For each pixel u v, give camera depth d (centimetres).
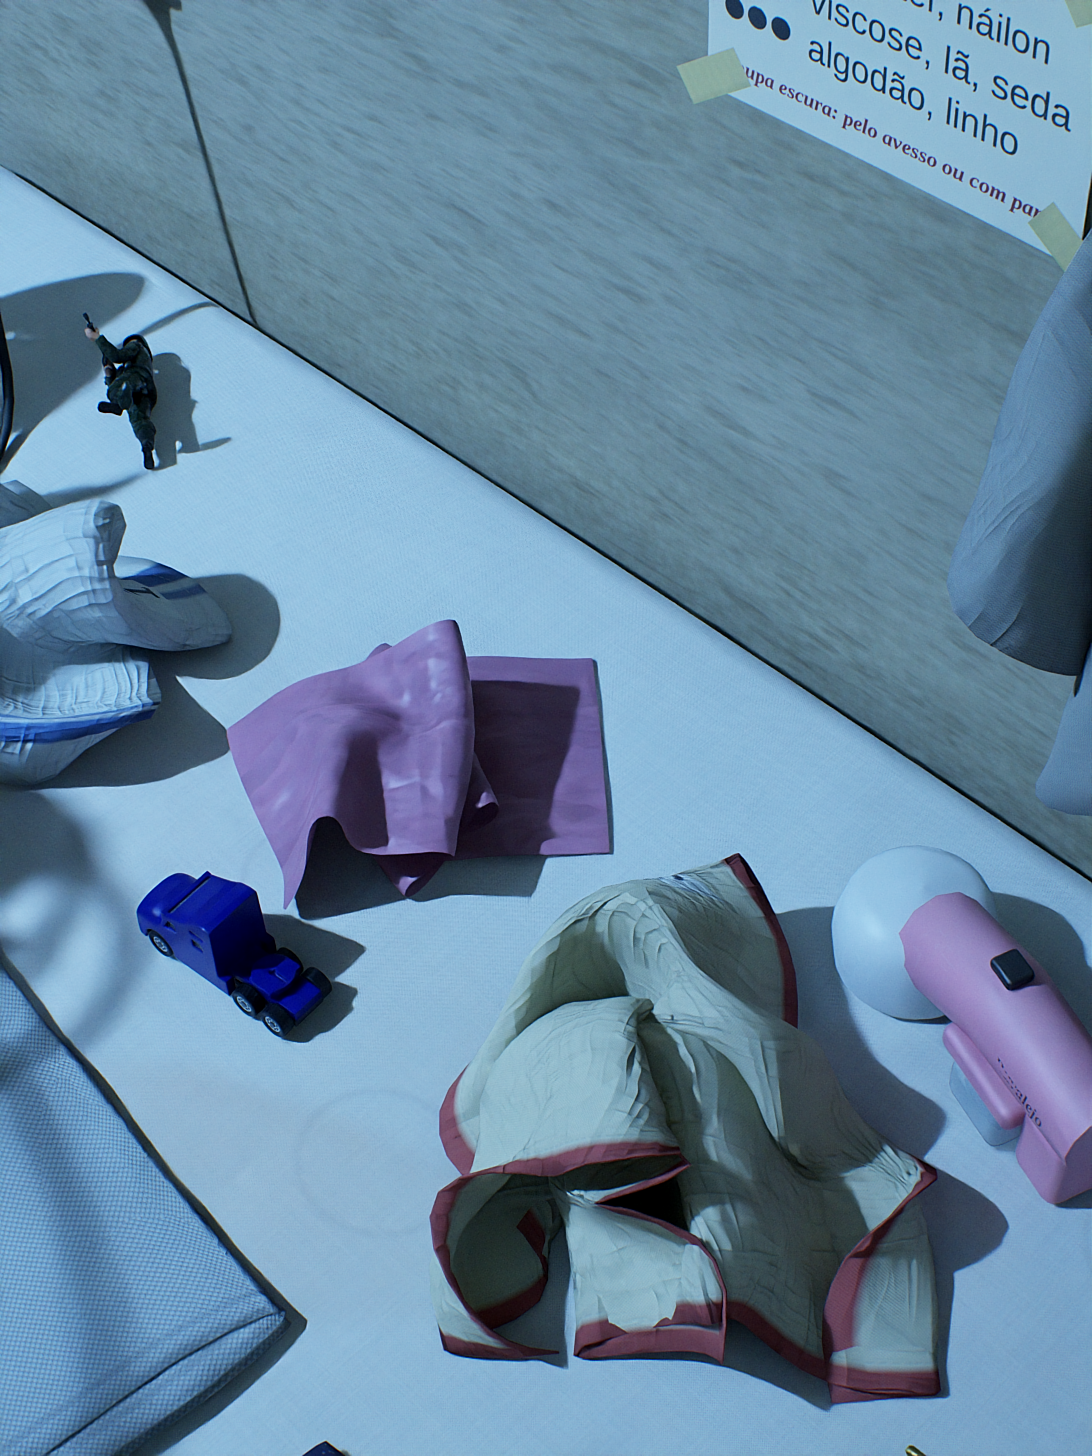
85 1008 87.4
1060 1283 77.6
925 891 83.9
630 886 82.4
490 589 102.2
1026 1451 73.4
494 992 87.2
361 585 102.7
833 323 85.6
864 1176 79.9
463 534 104.7
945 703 93.9
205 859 92.2
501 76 92.2
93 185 125.4
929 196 77.9
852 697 98.8
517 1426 75.0
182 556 104.5
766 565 98.0
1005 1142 81.6
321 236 109.9
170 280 119.7
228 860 92.1
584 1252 78.2
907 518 89.0
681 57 83.3
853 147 78.8
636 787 93.9
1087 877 93.1
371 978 87.9
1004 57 71.2
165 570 103.0
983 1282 77.8
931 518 87.9
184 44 109.2
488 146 95.6
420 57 95.5
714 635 100.1
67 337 116.3
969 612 72.9
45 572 94.8
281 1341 77.4
